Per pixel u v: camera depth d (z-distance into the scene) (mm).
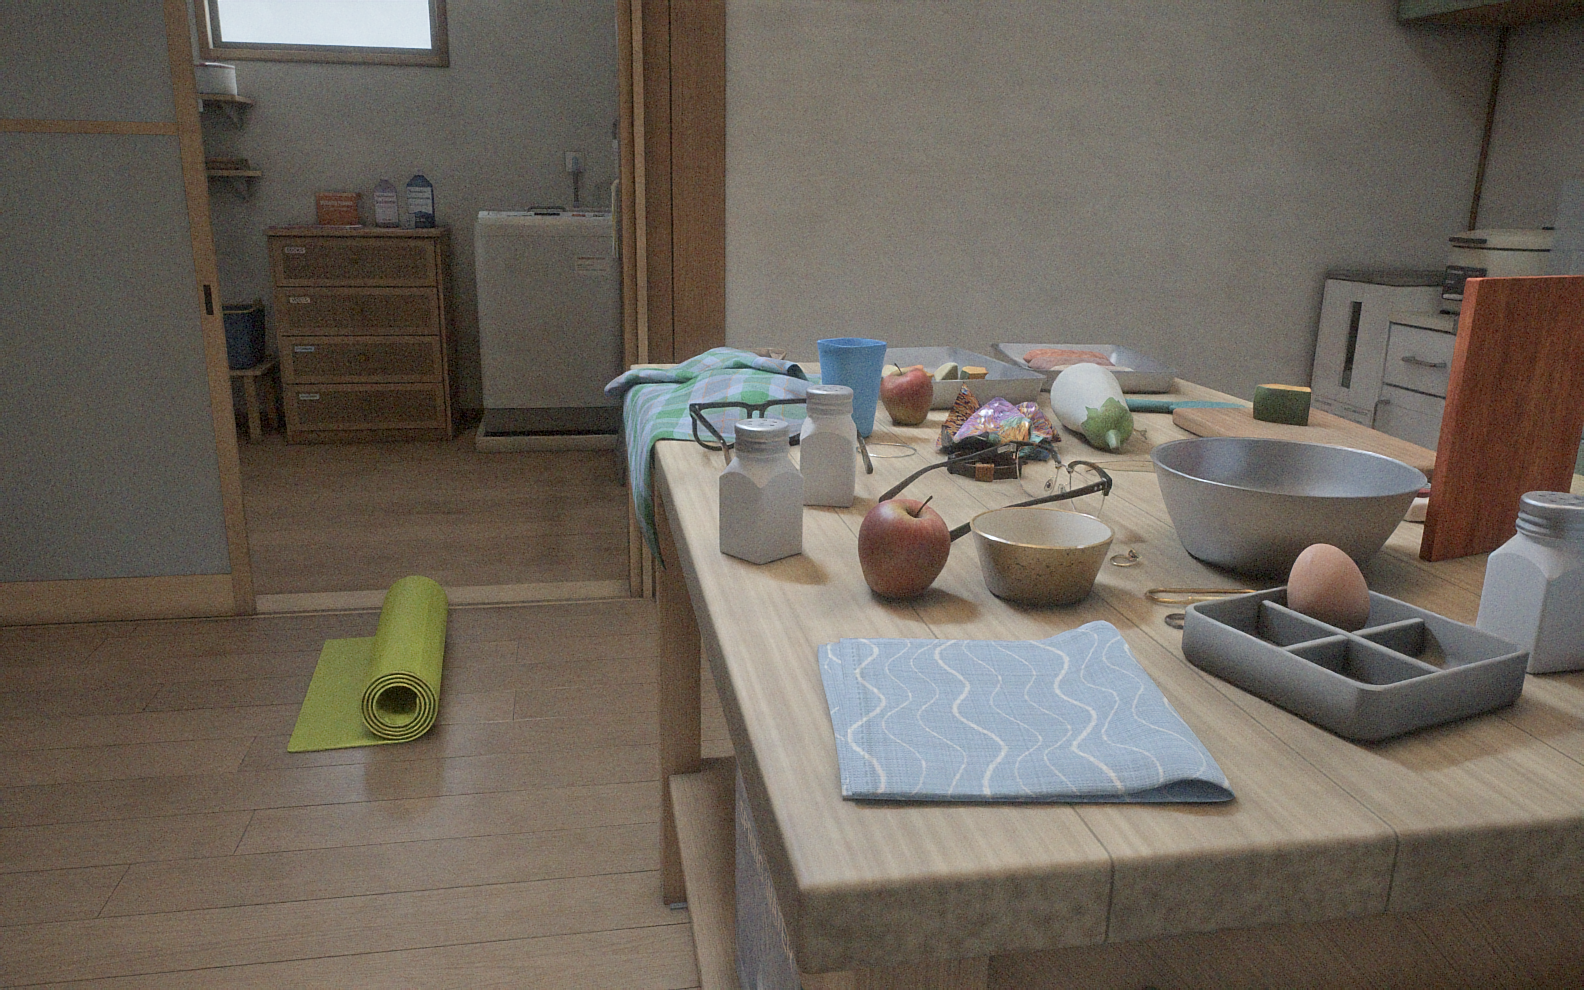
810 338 3199
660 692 1785
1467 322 818
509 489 4391
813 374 1524
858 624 724
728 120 3007
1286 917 499
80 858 1989
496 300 4840
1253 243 3352
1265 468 934
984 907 469
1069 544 811
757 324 3163
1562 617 656
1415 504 961
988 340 3290
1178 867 481
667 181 3010
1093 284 3301
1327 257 3405
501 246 4786
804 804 513
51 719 2492
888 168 3112
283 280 4865
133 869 1961
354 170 5193
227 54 4975
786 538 844
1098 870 475
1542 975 592
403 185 5245
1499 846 509
